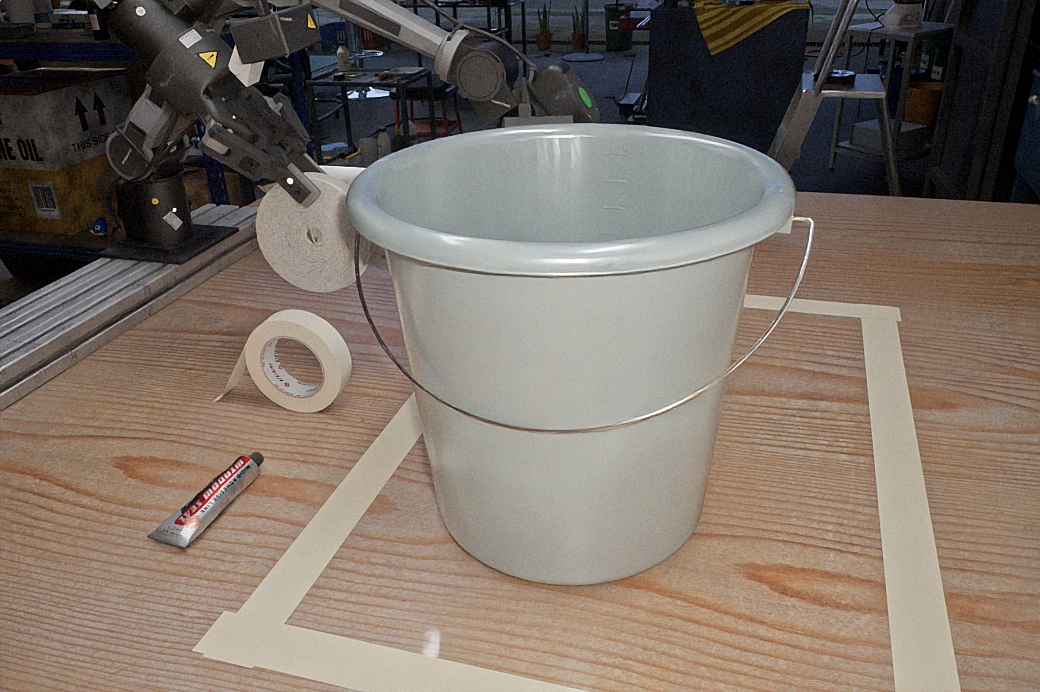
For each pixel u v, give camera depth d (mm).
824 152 4951
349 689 527
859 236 1193
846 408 796
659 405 519
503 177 678
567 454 525
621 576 590
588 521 556
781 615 570
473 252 445
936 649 539
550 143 676
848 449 737
